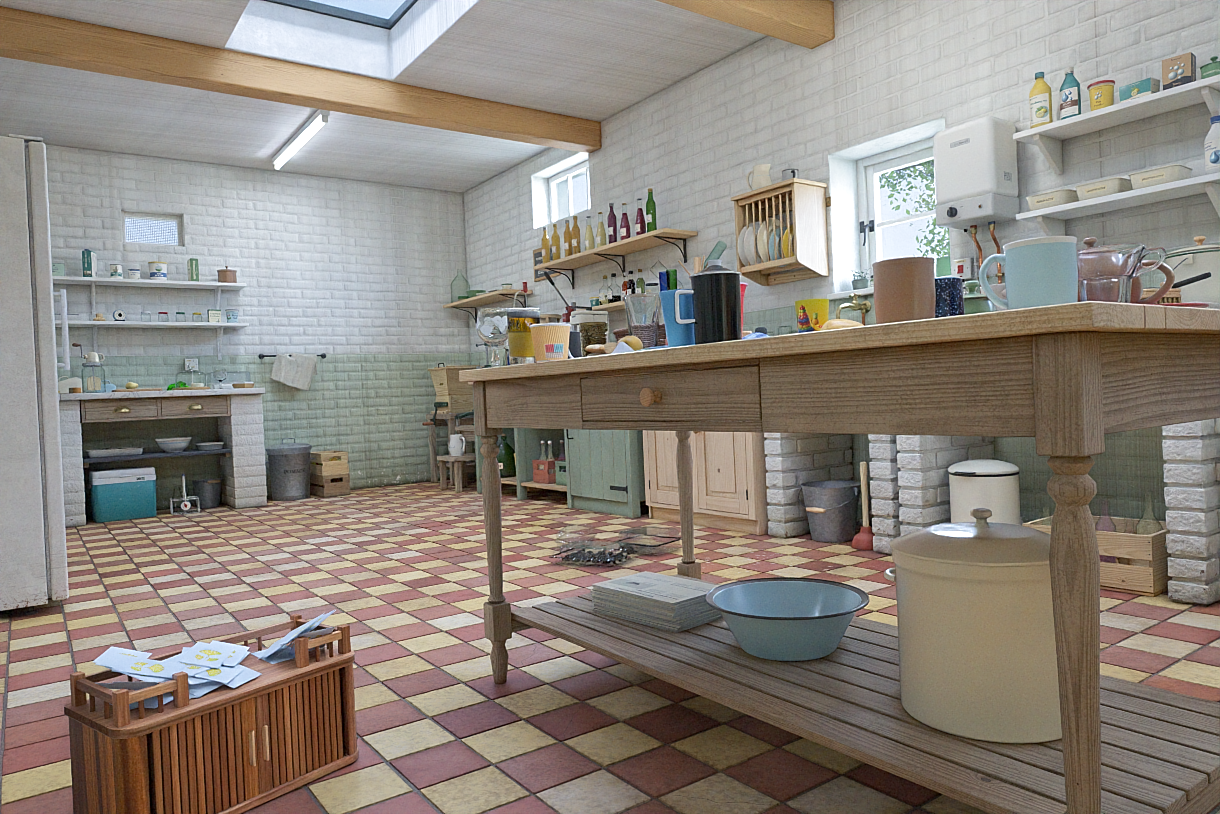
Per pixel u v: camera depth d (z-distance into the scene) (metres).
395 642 2.437
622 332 2.182
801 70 4.251
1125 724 1.245
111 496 5.482
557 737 1.702
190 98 4.950
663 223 5.202
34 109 5.015
